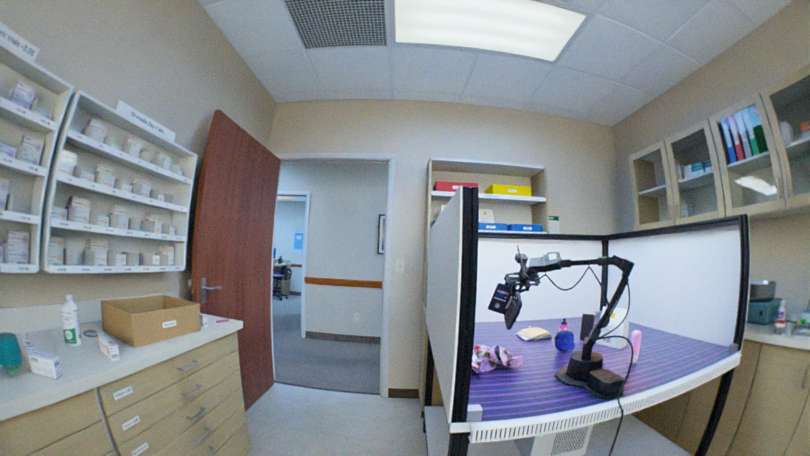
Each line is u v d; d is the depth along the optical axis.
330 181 4.071
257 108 2.140
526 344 1.274
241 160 1.758
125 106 0.736
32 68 0.247
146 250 1.054
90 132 0.590
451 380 0.640
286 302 6.410
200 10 1.124
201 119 1.435
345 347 3.575
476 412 0.620
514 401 0.712
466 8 1.341
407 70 2.037
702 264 0.934
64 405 0.245
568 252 1.857
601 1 1.049
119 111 0.710
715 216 1.085
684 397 0.926
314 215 4.016
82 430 0.268
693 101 1.373
